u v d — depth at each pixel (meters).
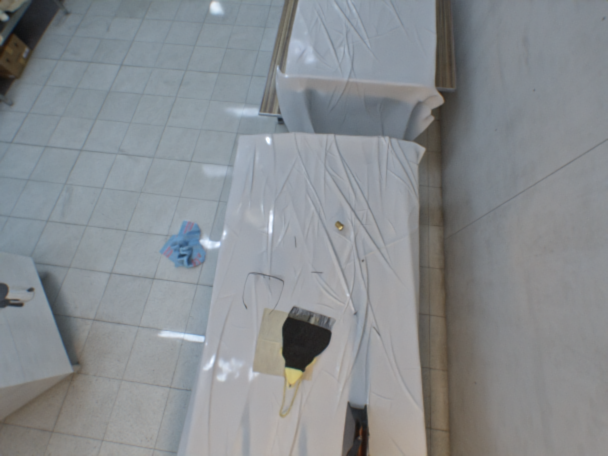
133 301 1.796
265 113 1.735
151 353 1.691
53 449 1.538
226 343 1.014
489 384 1.227
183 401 1.602
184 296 1.800
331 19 1.572
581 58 0.939
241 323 1.038
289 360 0.974
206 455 0.900
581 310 0.835
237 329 1.031
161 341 1.712
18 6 2.322
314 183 1.227
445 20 1.977
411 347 0.987
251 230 1.158
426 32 1.514
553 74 1.059
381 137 1.286
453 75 1.807
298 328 1.017
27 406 1.610
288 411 0.932
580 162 0.897
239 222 1.164
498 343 1.198
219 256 1.112
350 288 1.072
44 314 1.586
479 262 1.418
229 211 1.181
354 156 1.269
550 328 0.939
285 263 1.111
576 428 0.809
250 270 1.104
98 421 1.578
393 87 1.415
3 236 1.965
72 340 1.725
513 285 1.146
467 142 1.704
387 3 1.606
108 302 1.798
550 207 0.999
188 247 1.859
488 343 1.268
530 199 1.105
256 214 1.181
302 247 1.131
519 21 1.314
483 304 1.341
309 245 1.133
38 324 1.515
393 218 1.157
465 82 1.832
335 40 1.516
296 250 1.127
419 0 1.607
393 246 1.119
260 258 1.119
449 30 1.943
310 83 1.462
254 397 0.957
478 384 1.308
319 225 1.161
